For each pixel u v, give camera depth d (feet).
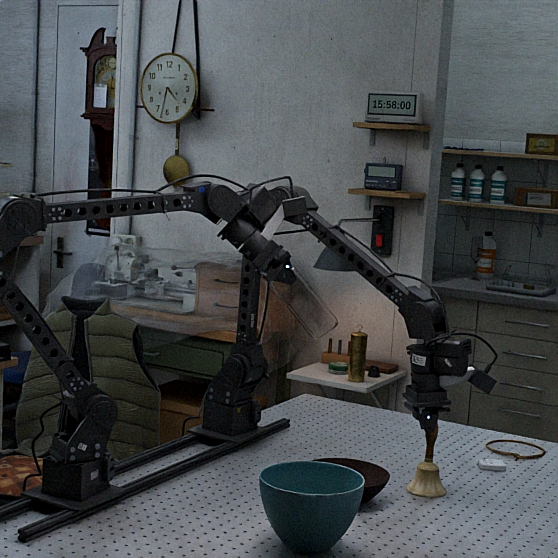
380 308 11.806
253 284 7.547
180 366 11.494
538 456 7.852
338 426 8.391
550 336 15.178
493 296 15.411
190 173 12.911
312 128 12.017
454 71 17.491
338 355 11.734
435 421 6.784
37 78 17.569
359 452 7.730
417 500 6.770
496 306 15.538
